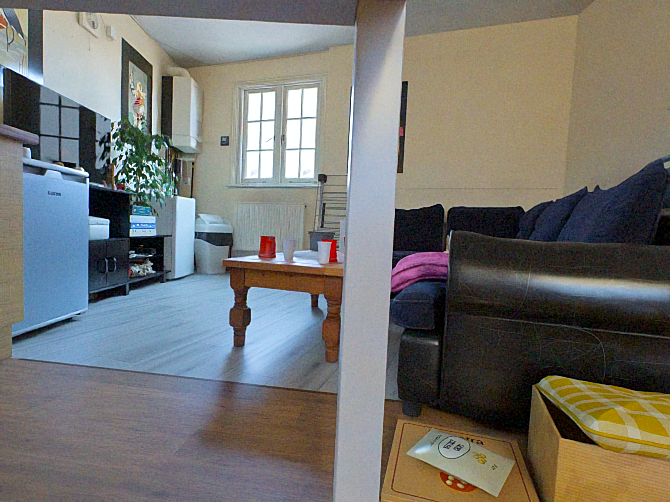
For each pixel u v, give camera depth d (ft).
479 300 3.289
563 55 10.538
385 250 1.258
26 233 5.357
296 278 5.238
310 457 2.995
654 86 7.801
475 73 11.335
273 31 12.010
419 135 11.976
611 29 9.094
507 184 11.165
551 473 2.367
